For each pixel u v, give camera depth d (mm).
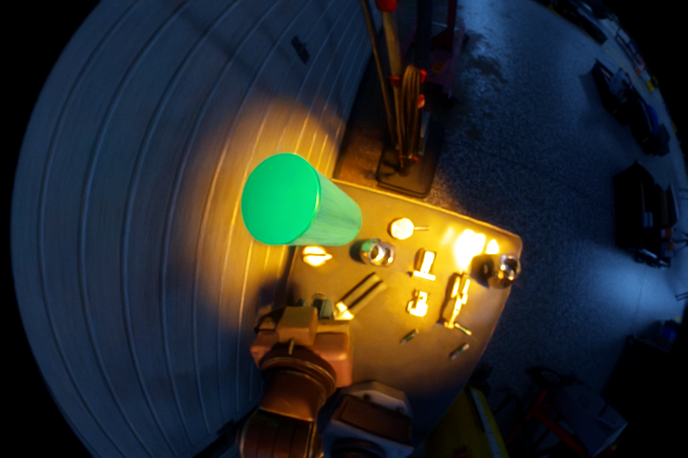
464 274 420
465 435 445
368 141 1079
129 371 208
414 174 951
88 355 110
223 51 294
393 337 491
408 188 956
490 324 431
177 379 350
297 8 402
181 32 176
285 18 390
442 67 850
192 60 240
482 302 443
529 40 793
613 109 501
